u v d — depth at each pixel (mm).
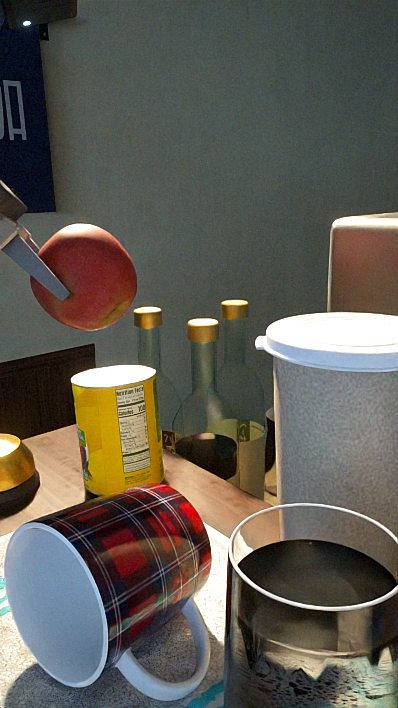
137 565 314
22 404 1798
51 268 374
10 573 347
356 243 438
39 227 1722
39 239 1729
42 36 1617
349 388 269
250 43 2086
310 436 286
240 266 2273
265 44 2131
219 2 1968
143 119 1872
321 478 289
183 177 2016
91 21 1701
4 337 1721
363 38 2461
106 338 1947
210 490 538
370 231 428
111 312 409
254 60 2113
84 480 542
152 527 336
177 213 2030
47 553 362
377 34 2512
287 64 2218
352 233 439
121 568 307
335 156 2499
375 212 2761
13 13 376
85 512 329
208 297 2199
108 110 1789
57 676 326
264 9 2096
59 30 1648
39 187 1646
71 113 1716
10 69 1535
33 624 348
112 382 512
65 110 1703
